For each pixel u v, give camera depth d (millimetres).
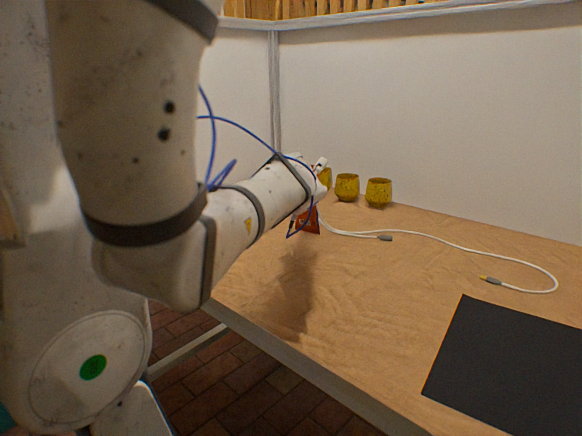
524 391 543
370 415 567
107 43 213
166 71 234
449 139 1102
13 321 354
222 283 817
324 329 672
